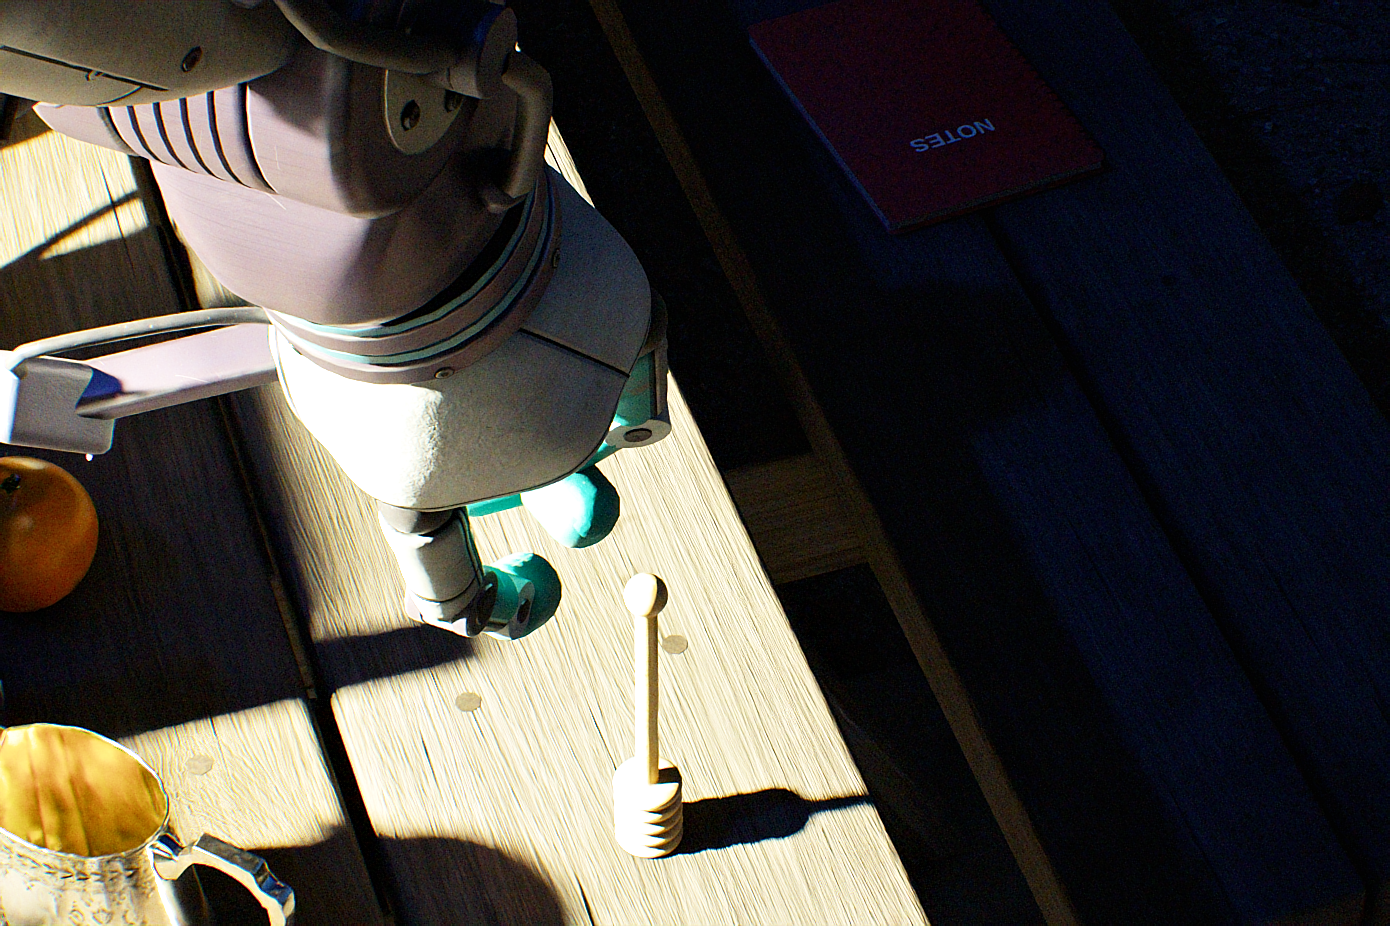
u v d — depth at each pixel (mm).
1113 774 1461
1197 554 1553
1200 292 1671
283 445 1164
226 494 1148
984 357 1640
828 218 1710
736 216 1711
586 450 687
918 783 1937
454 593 724
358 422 673
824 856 1040
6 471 1085
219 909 1027
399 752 1070
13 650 1099
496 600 746
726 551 1128
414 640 1102
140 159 1404
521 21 2528
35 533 1079
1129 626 1520
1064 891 1420
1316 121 2446
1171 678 1499
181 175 599
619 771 1031
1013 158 1726
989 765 1479
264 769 1065
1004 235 1709
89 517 1095
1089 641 1514
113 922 962
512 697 1085
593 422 684
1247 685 1496
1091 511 1569
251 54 523
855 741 1878
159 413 1175
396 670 1093
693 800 1056
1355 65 2491
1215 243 1696
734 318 2304
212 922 996
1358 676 1498
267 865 1039
